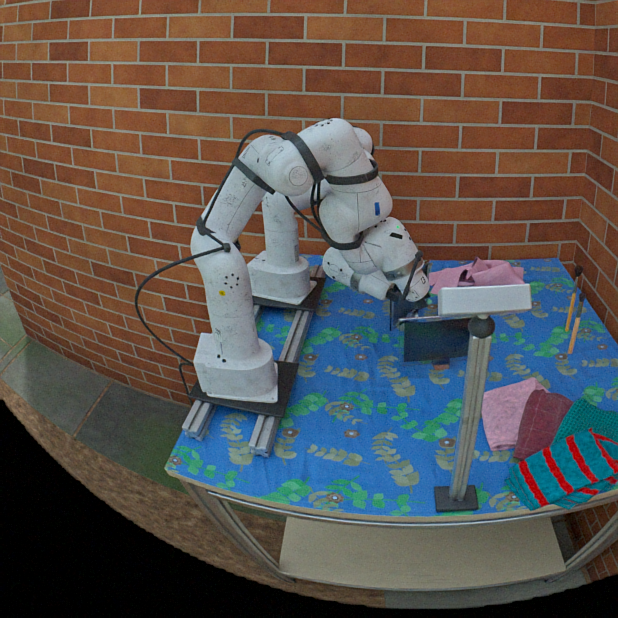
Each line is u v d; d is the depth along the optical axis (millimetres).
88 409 1214
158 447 1190
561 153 1514
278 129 1470
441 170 1502
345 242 835
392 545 775
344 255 849
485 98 1488
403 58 1468
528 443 620
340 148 791
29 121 1423
